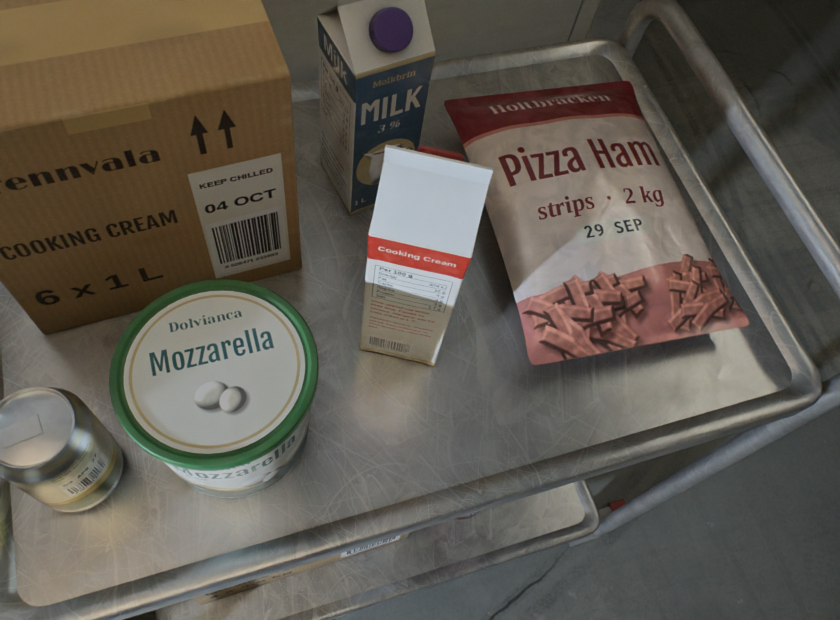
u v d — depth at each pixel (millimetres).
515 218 660
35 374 599
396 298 543
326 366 628
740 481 1478
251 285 512
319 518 568
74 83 436
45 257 525
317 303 656
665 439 620
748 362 672
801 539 1434
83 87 435
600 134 709
